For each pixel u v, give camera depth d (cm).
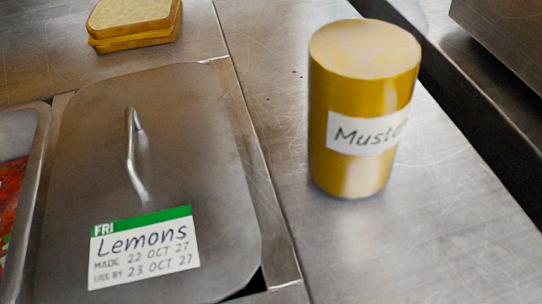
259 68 39.5
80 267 24.1
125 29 42.5
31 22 51.9
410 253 24.3
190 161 30.0
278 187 28.9
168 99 35.6
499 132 33.5
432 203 26.8
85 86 39.0
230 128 33.0
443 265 23.5
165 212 26.7
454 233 25.0
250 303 22.9
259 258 24.4
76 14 52.7
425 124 32.4
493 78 36.1
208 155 30.5
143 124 33.4
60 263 24.5
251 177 29.8
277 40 43.1
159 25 42.8
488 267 23.0
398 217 26.3
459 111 39.8
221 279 23.5
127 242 25.2
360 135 21.6
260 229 26.5
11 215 35.2
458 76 37.8
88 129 33.5
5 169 39.4
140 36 43.0
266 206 27.8
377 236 25.4
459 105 38.8
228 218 26.4
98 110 35.3
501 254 23.6
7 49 47.5
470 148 30.1
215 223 26.0
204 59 41.5
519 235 24.3
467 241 24.5
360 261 24.3
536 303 21.1
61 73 42.1
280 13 47.5
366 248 24.9
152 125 33.2
